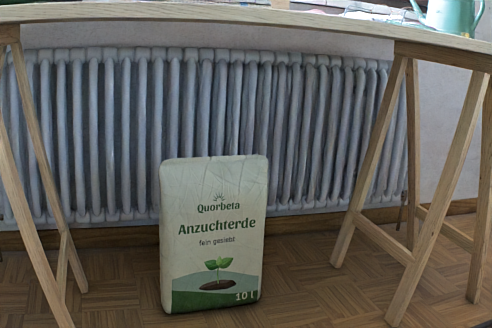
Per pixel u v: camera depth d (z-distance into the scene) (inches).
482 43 35.26
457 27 43.88
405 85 58.54
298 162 57.48
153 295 47.80
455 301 48.99
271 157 58.42
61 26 47.24
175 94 49.39
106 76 46.45
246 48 55.17
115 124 52.97
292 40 56.69
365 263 57.90
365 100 62.79
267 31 55.30
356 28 31.12
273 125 57.03
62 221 43.21
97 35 48.99
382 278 54.24
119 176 55.10
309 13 29.70
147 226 57.88
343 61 55.56
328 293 50.61
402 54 50.20
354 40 59.38
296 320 45.31
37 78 48.16
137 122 49.37
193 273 43.18
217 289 44.87
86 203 54.74
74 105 46.20
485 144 41.81
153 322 43.12
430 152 69.65
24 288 45.50
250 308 46.99
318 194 61.73
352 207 54.92
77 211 50.99
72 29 47.79
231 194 42.39
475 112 38.66
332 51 58.89
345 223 55.72
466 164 73.31
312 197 59.22
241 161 43.27
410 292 43.11
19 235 52.51
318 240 63.91
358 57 56.78
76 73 45.15
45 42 47.19
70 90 49.94
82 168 48.78
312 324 44.72
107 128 48.15
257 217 44.21
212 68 54.64
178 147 56.41
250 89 52.09
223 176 42.30
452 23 44.08
